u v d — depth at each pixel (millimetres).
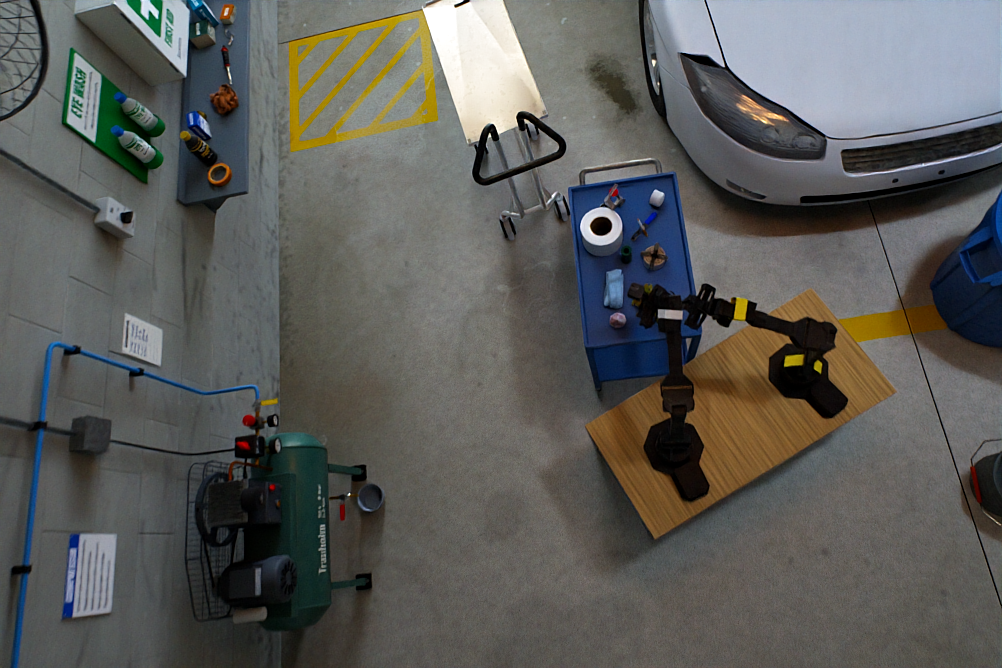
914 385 2978
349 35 4187
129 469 2366
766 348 2547
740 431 2474
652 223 2579
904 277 3126
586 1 3933
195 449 2753
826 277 3193
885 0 2576
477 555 3102
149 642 2322
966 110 2514
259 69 3949
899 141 2593
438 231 3652
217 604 2457
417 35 4088
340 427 3415
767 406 2483
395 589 3123
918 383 2977
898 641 2701
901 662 2678
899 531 2817
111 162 2543
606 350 3036
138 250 2611
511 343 3382
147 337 2571
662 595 2909
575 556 3022
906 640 2697
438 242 3632
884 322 3082
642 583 2938
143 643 2294
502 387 3322
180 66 2812
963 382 2945
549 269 3466
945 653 2660
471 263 3558
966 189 3197
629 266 2544
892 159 2680
